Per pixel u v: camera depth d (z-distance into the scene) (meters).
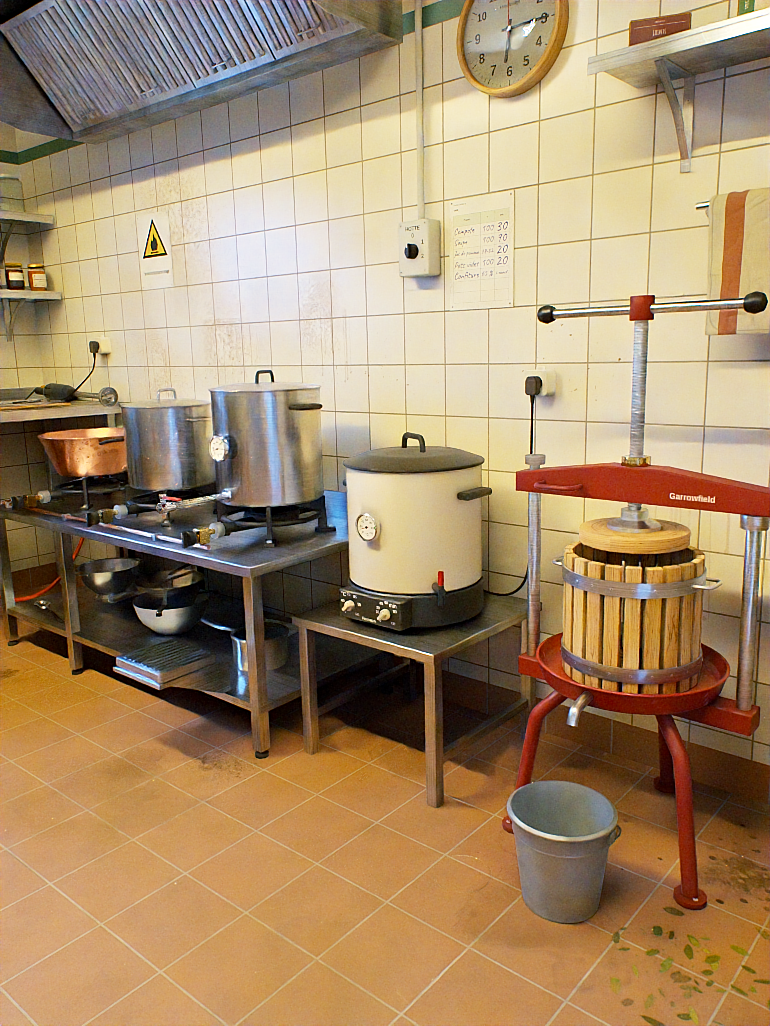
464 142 2.228
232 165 2.835
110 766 2.247
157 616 2.685
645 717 2.158
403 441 2.184
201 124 2.903
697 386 1.930
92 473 3.024
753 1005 1.397
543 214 2.112
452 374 2.378
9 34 2.983
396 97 2.348
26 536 3.952
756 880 1.711
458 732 2.385
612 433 2.087
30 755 2.324
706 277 1.878
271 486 2.344
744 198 1.716
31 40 2.954
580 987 1.440
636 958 1.504
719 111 1.806
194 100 2.778
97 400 3.648
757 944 1.534
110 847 1.881
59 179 3.549
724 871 1.741
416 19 2.229
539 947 1.536
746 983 1.443
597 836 1.536
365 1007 1.409
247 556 2.252
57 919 1.650
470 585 2.110
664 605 1.644
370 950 1.539
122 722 2.512
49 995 1.458
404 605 2.019
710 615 2.000
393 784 2.112
